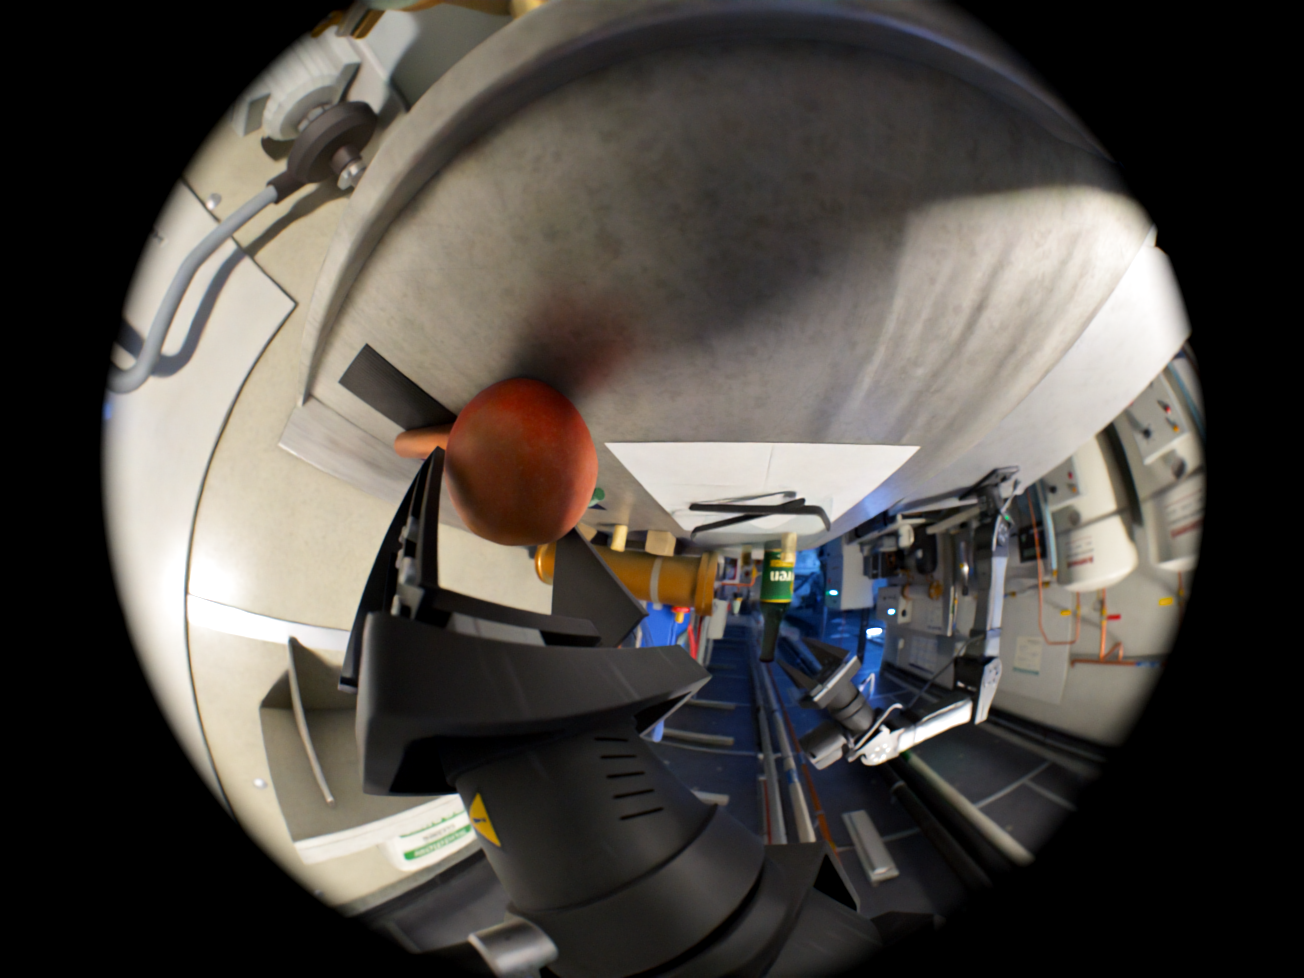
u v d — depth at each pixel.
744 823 0.383
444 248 0.057
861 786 0.394
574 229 0.058
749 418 0.136
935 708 0.165
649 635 0.555
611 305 0.085
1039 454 0.150
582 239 0.061
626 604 0.100
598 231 0.059
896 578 1.967
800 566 5.951
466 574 0.437
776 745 0.962
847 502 0.230
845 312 0.067
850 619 5.565
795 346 0.087
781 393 0.113
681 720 1.382
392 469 0.295
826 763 0.185
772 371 0.102
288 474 0.134
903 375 0.081
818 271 0.058
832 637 3.828
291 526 0.132
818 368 0.094
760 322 0.082
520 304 0.085
